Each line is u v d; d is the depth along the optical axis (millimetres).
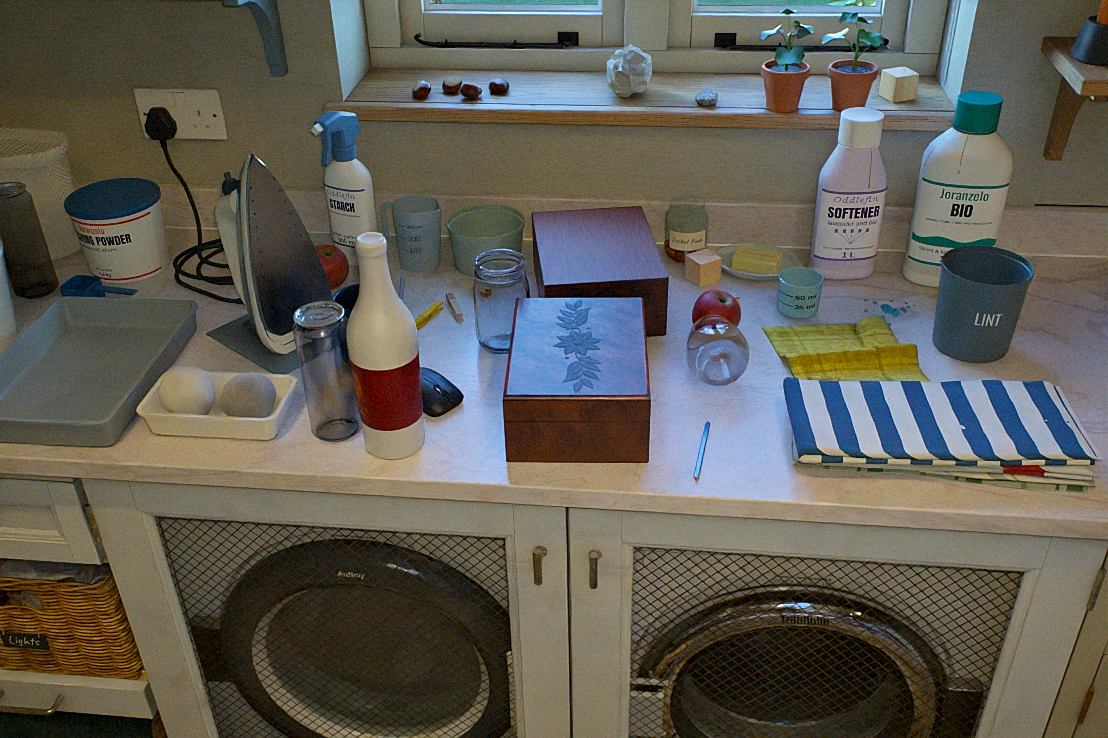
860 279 1663
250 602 1564
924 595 1451
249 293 1469
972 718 1527
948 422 1276
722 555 1455
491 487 1268
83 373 1486
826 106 1659
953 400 1312
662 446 1319
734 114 1647
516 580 1384
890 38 1772
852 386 1341
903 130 1629
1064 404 1307
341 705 1577
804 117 1635
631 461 1291
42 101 1804
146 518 1405
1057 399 1311
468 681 1514
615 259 1528
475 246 1660
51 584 1544
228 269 1743
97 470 1329
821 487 1246
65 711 1650
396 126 1752
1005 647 1351
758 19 1780
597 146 1730
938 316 1469
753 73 1801
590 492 1254
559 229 1615
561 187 1776
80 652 1637
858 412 1294
